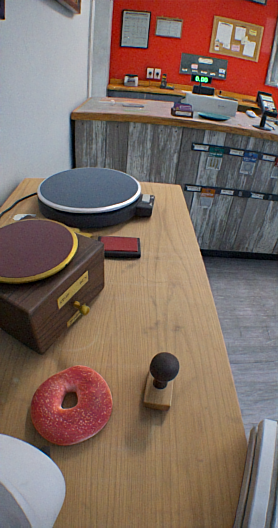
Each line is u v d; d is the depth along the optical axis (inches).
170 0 94.06
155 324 15.79
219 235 71.13
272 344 55.95
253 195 63.75
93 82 103.07
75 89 53.53
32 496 3.23
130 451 10.28
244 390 47.40
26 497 3.08
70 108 51.60
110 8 84.47
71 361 13.42
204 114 57.20
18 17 21.62
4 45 20.63
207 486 9.24
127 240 20.95
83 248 14.69
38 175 37.39
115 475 9.43
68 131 52.57
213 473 9.67
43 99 34.78
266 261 79.00
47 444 10.09
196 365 13.87
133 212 23.85
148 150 57.16
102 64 98.56
